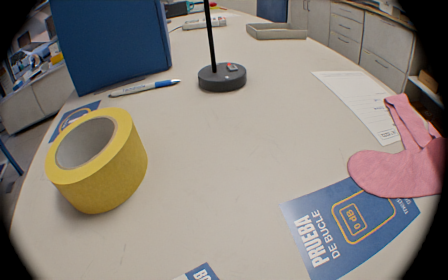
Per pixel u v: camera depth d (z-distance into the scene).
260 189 0.183
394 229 0.123
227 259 0.139
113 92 0.348
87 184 0.149
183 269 0.135
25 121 1.772
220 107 0.285
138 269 0.134
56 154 0.172
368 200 0.153
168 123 0.271
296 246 0.139
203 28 0.711
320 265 0.122
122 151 0.169
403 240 0.111
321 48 0.467
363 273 0.105
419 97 1.131
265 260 0.134
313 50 0.452
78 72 0.353
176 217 0.170
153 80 0.382
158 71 0.408
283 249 0.139
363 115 0.245
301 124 0.243
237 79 0.307
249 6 2.143
